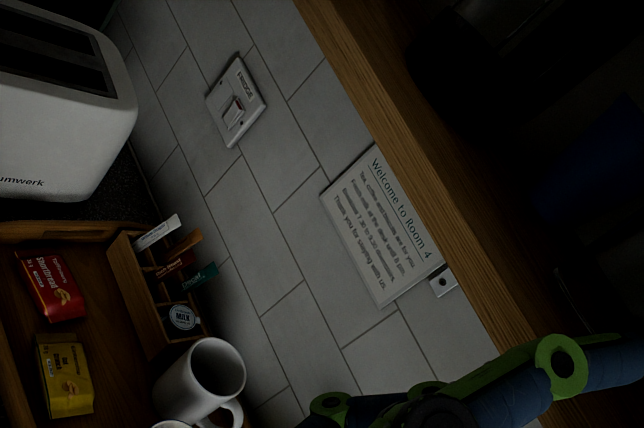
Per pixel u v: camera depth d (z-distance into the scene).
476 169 0.407
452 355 0.587
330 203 0.670
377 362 0.646
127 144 0.917
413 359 0.617
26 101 0.586
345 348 0.673
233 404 0.661
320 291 0.692
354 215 0.649
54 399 0.592
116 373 0.676
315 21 0.397
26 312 0.642
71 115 0.626
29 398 0.594
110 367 0.675
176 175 0.852
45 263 0.669
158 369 0.719
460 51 0.392
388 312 0.633
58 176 0.696
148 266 0.751
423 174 0.351
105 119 0.654
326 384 0.694
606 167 0.402
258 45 0.732
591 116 0.500
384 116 0.366
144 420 0.668
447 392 0.137
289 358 0.730
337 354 0.681
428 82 0.408
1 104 0.575
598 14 0.359
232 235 0.783
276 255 0.734
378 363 0.645
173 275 0.765
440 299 0.592
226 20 0.766
